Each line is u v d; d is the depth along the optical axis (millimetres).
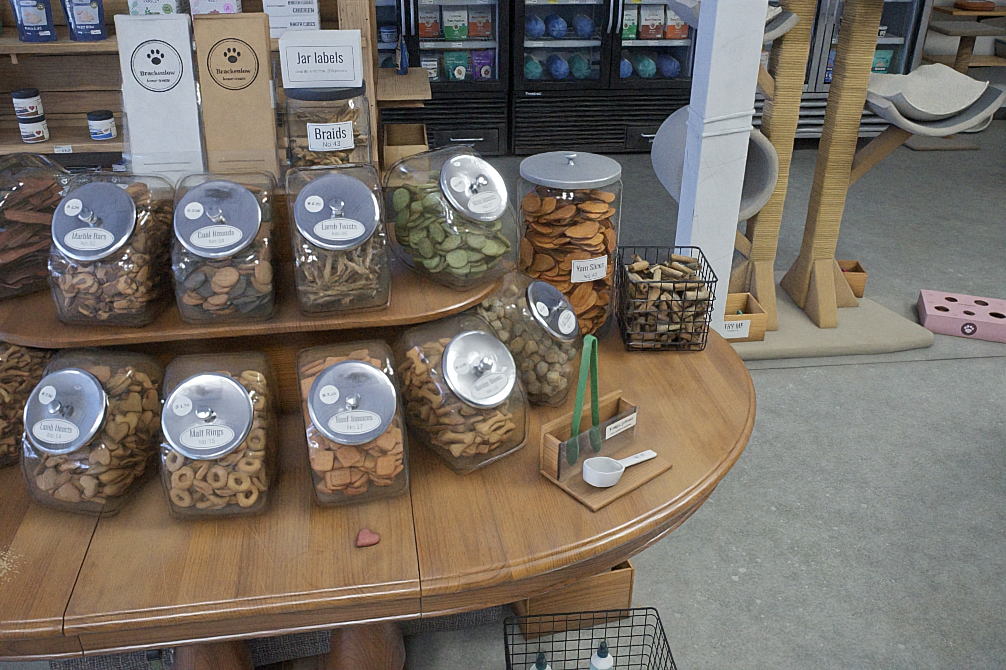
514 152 5667
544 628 2138
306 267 1489
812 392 3170
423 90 3528
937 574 2350
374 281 1547
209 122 1612
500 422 1514
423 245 1587
